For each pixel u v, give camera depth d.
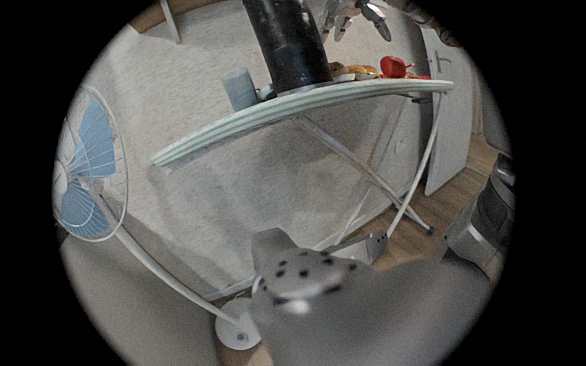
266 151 0.598
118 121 0.332
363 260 0.121
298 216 0.793
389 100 0.688
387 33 0.153
